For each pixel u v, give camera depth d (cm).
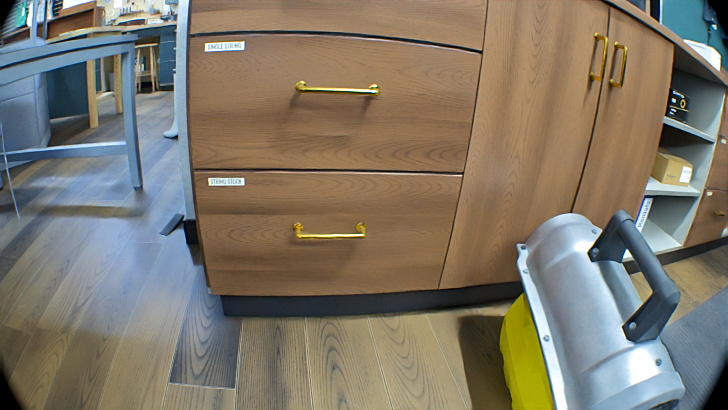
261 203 68.2
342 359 77.0
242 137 62.1
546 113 70.0
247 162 64.2
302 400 65.3
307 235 68.6
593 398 37.4
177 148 198.9
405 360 77.9
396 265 80.0
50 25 196.7
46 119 200.5
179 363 68.0
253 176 65.6
